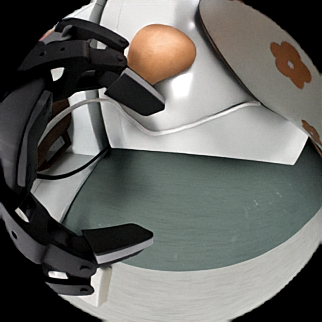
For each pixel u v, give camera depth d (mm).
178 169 214
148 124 167
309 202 91
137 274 72
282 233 80
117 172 203
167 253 98
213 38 56
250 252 80
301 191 132
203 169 215
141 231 55
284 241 65
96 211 134
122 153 251
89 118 166
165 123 163
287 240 63
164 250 102
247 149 171
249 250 83
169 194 170
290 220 91
